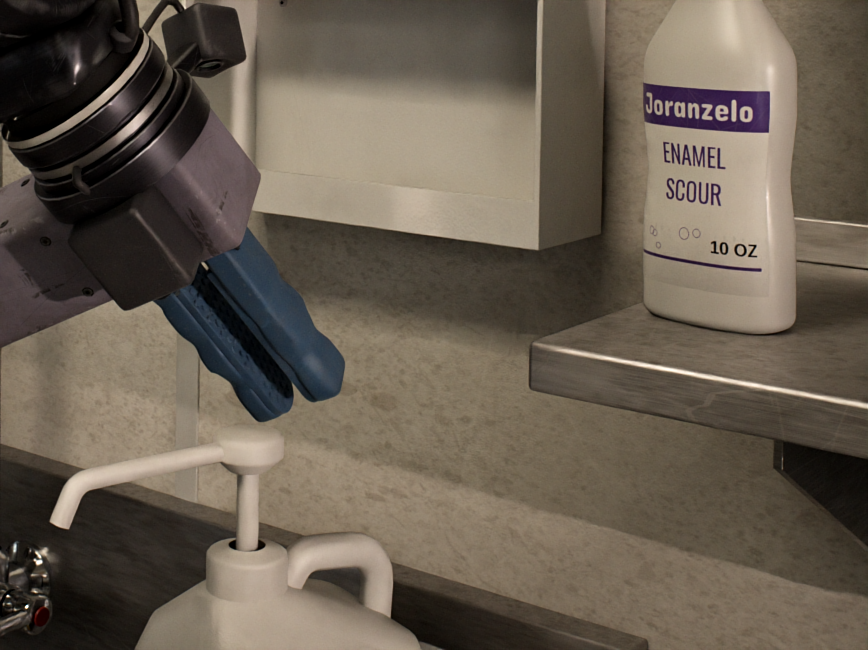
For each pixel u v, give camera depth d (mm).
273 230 1117
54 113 528
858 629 858
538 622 958
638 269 938
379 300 1059
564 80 904
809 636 875
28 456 1272
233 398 1144
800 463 640
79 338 1246
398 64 1039
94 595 1202
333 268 1083
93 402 1237
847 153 858
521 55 980
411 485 1045
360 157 1060
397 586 1022
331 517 1088
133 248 531
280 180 1005
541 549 983
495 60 992
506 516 999
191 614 906
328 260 1086
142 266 534
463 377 1017
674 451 925
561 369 659
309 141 1088
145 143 533
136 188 532
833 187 863
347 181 971
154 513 1160
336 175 1073
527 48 977
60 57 520
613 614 952
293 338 580
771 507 888
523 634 962
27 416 1286
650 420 934
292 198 999
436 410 1031
